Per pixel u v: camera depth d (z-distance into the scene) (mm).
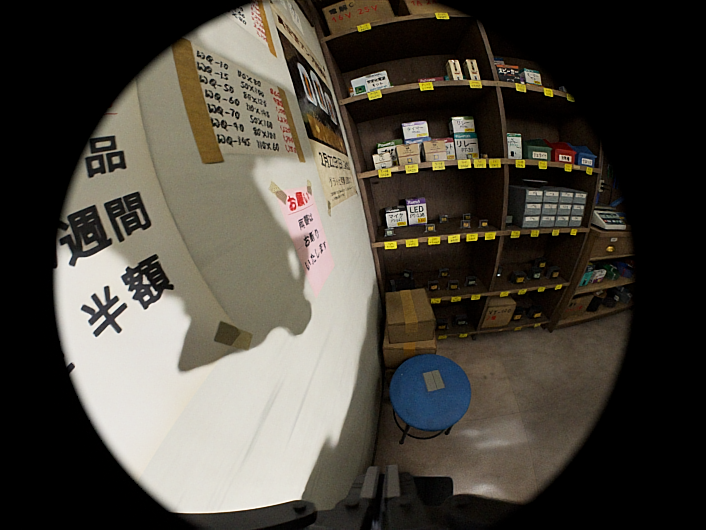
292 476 124
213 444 69
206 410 75
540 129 415
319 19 269
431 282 910
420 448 568
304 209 227
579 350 517
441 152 532
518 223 579
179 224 76
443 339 1079
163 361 59
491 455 407
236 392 101
